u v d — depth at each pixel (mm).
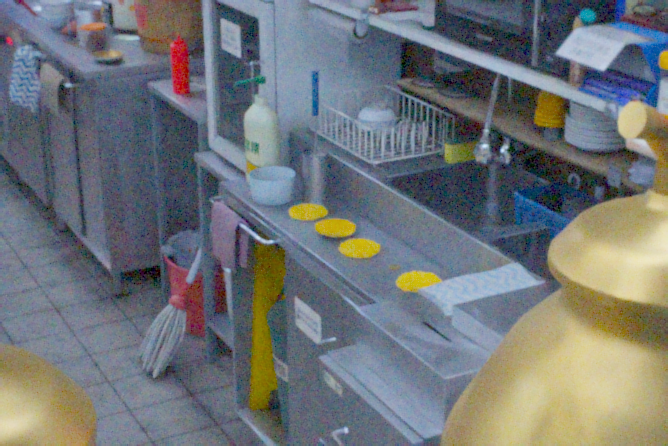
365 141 2906
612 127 2252
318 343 2666
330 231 2771
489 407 618
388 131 2938
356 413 2142
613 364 575
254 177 3044
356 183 2909
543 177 2835
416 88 2746
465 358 2015
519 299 2133
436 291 2237
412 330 2113
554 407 581
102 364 3869
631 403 563
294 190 3022
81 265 4615
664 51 1986
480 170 2973
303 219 2888
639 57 2036
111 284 4449
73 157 4475
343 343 2645
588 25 2110
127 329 4102
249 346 3346
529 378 599
